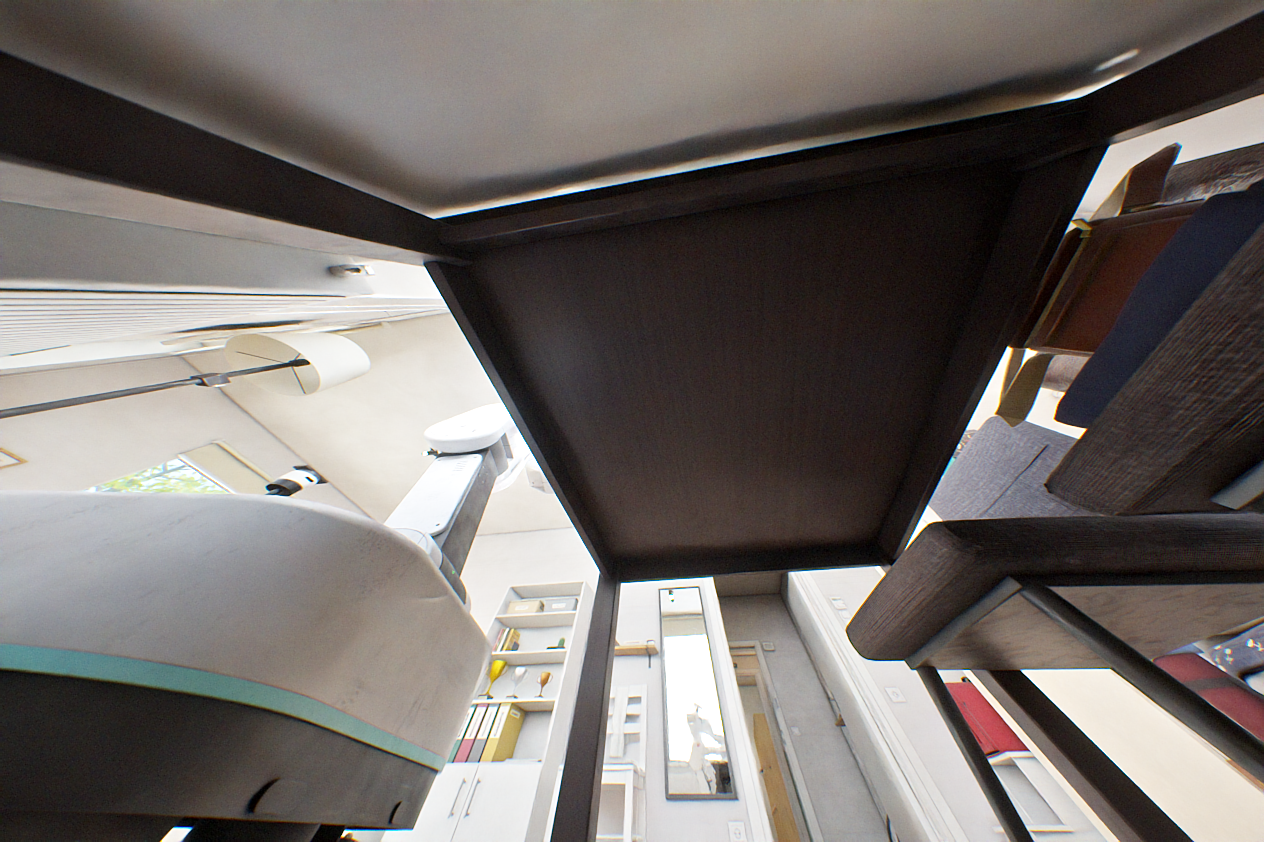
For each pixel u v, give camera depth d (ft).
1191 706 0.755
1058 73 0.997
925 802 5.488
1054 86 1.077
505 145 0.936
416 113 0.747
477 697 7.414
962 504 2.602
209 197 0.572
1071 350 1.324
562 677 7.291
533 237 1.322
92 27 0.466
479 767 5.965
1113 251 1.156
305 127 0.738
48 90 0.429
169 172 0.528
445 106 0.738
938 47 0.790
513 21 0.555
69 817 0.742
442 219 1.340
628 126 0.933
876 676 7.203
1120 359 1.010
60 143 0.430
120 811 0.437
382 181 1.038
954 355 1.669
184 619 0.570
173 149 0.538
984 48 0.821
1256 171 1.083
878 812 9.800
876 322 1.590
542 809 5.628
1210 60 0.778
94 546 0.640
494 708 6.937
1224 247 0.799
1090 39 0.849
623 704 7.161
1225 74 0.763
